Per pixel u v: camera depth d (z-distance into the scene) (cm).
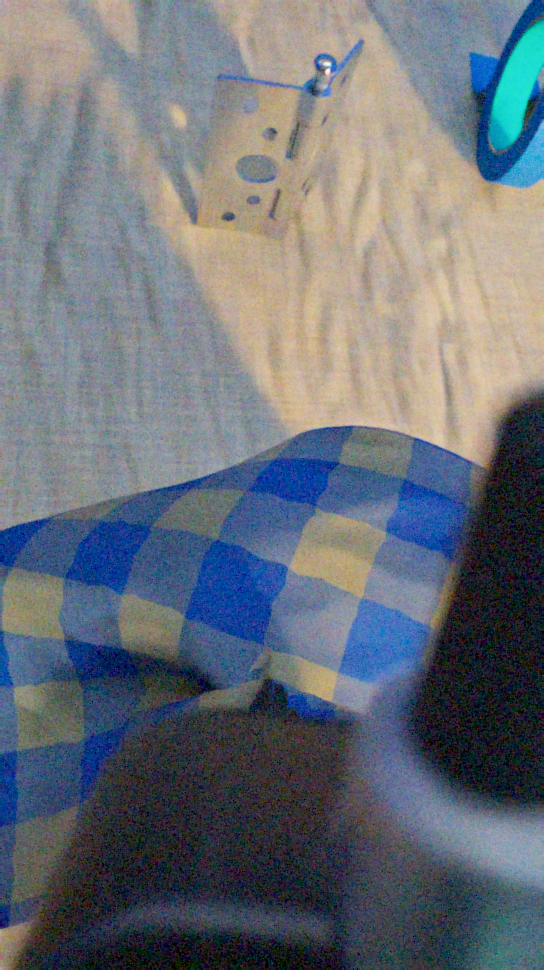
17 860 24.1
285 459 25.5
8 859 24.2
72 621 23.6
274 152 32.7
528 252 41.5
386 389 35.7
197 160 38.8
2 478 29.8
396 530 23.2
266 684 18.0
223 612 20.9
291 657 20.7
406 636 21.9
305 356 35.4
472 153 43.7
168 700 25.3
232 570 21.4
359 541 22.7
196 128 39.6
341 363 35.7
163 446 31.9
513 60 40.9
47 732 26.3
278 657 20.6
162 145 38.6
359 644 21.4
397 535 23.1
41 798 25.3
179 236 36.6
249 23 43.8
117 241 35.6
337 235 38.9
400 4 47.7
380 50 45.5
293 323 36.0
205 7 43.5
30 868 23.8
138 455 31.5
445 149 43.3
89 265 34.7
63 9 40.8
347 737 5.2
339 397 34.9
